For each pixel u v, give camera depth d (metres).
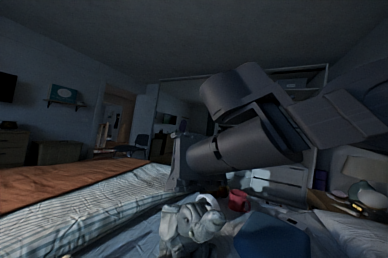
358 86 0.064
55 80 1.977
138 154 3.145
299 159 0.102
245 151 0.106
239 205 0.635
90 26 1.559
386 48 1.078
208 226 0.264
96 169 0.865
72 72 2.138
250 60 1.958
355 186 0.923
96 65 2.426
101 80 2.520
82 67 2.246
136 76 3.024
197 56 1.981
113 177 0.787
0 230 0.357
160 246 0.369
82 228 0.368
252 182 1.779
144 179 0.801
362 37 1.357
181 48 1.821
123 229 0.466
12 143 1.418
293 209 0.706
